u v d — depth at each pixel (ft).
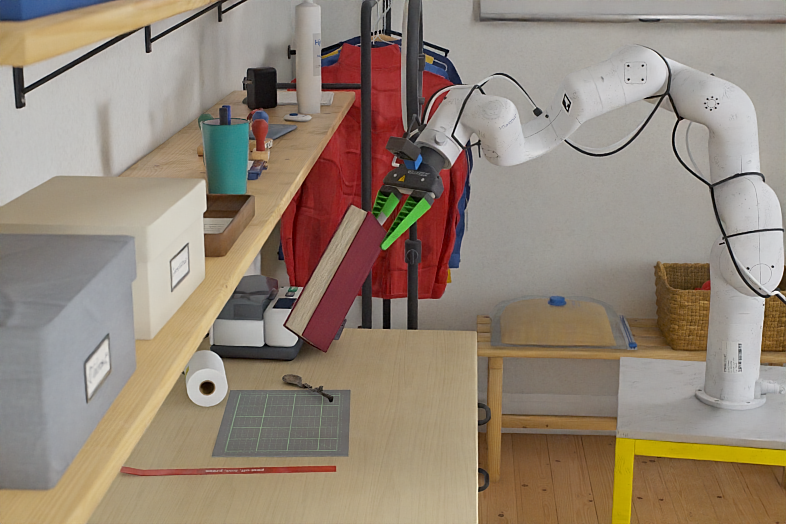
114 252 3.752
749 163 7.351
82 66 6.378
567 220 14.102
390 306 14.156
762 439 7.231
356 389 7.874
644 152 13.861
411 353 8.519
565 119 7.347
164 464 6.799
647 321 13.969
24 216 4.336
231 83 10.346
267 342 8.320
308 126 8.634
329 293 6.696
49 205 4.499
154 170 7.155
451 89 7.428
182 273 4.688
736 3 13.313
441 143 7.195
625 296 14.284
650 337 13.444
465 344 8.699
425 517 6.212
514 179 14.019
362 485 6.557
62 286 3.411
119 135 7.073
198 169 7.186
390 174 7.350
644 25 13.517
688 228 14.046
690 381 8.119
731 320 7.580
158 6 3.806
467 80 13.773
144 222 4.257
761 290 7.285
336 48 12.656
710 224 14.021
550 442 14.454
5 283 3.437
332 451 6.950
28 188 5.629
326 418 7.403
